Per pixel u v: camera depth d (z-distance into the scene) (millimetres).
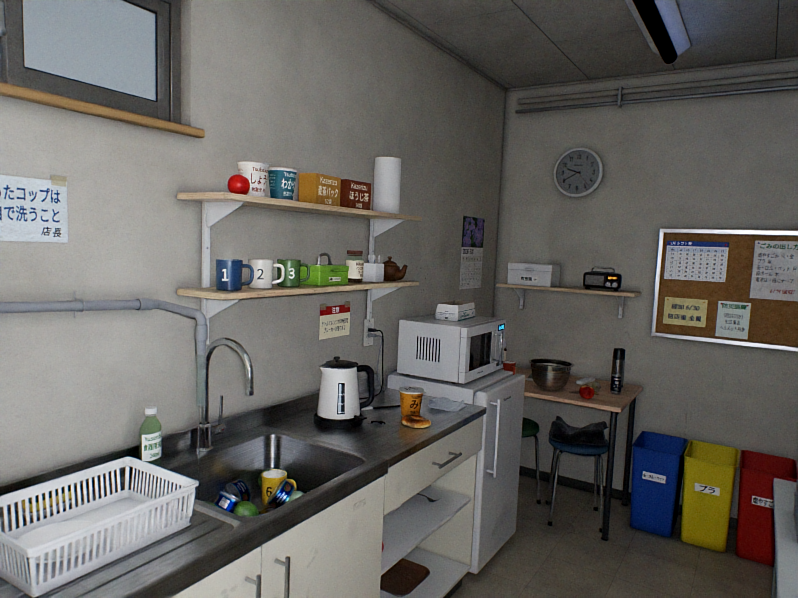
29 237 1388
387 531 2165
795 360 3002
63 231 1453
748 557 2871
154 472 1423
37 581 1107
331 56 2254
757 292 3050
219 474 1810
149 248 1660
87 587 1104
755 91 2989
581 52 2968
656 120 3271
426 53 2848
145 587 1099
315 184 2026
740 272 3085
